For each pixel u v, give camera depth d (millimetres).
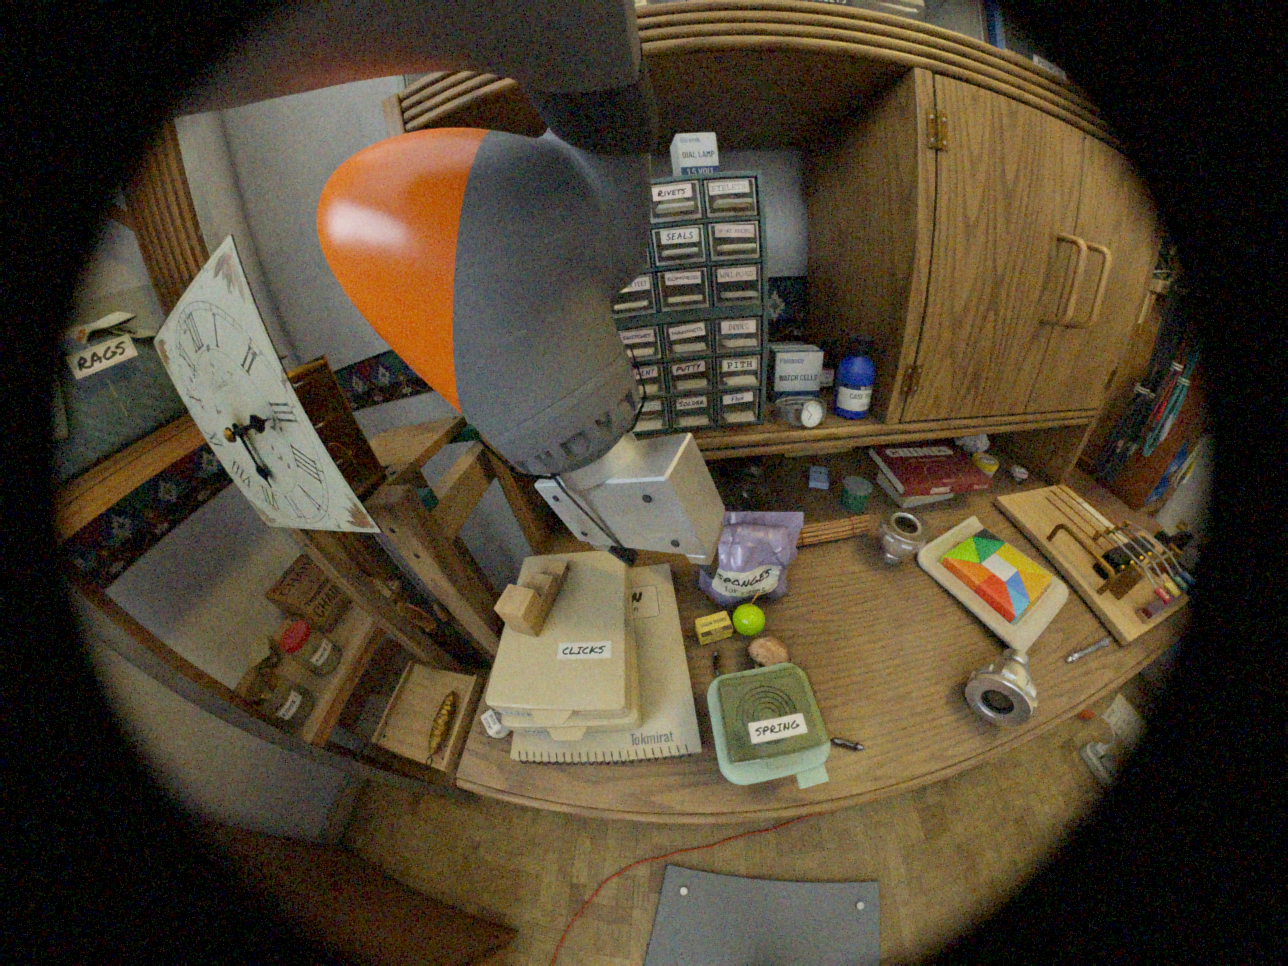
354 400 690
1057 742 311
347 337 593
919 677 226
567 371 138
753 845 432
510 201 96
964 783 372
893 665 247
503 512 866
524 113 216
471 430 430
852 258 322
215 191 305
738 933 271
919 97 135
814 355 362
